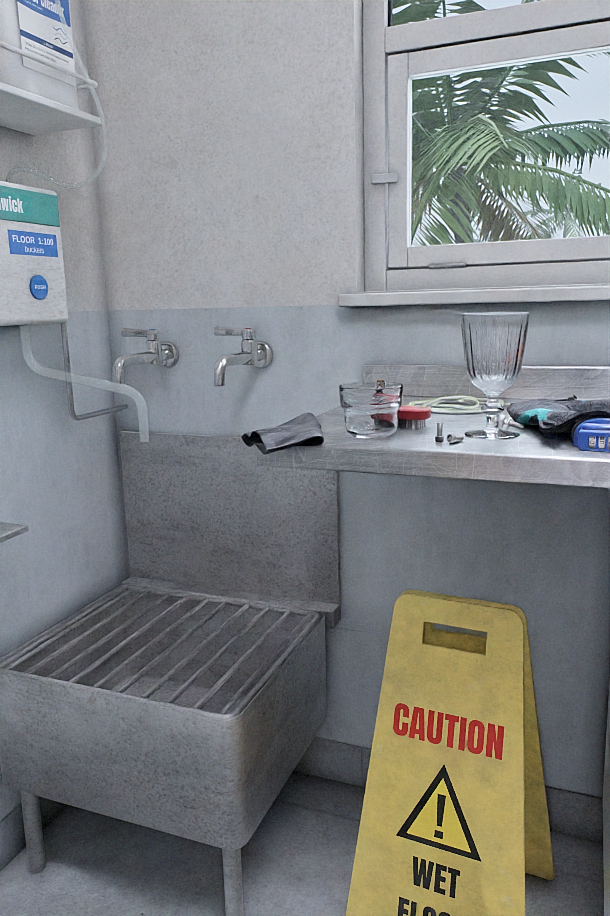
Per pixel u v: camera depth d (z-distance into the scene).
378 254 1.448
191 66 1.465
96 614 1.568
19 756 1.333
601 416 0.883
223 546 1.646
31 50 1.196
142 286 1.607
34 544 1.472
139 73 1.510
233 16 1.413
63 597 1.563
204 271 1.543
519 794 1.085
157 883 1.386
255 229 1.481
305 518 1.555
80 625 1.576
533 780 1.269
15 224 1.236
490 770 1.106
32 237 1.274
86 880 1.398
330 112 1.379
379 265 1.451
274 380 1.532
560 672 1.425
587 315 1.281
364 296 1.393
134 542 1.739
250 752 1.197
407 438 0.984
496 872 1.091
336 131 1.382
